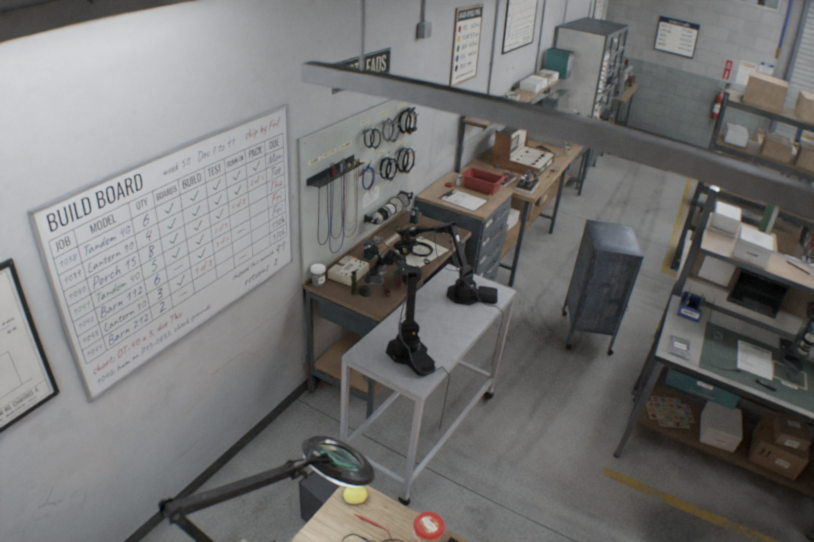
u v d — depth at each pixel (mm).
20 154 1694
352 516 2095
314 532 2034
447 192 4305
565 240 5667
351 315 3328
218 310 2818
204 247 2583
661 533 2881
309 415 3714
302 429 3613
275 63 2548
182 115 2214
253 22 2338
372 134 3282
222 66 2291
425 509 3111
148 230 2268
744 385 2628
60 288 1995
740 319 3102
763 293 2848
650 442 3457
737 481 3130
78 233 1985
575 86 6141
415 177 4195
